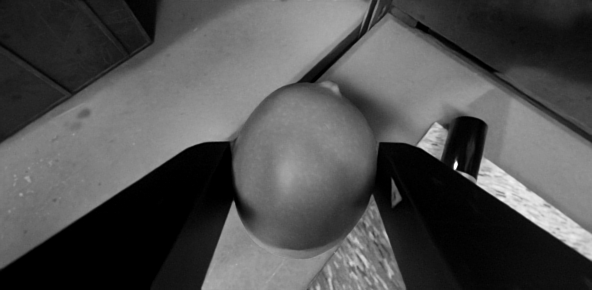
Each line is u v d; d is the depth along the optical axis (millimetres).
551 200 224
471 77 270
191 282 70
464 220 67
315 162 79
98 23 216
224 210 98
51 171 218
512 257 57
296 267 198
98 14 215
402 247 79
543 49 217
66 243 61
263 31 283
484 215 68
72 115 237
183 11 289
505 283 52
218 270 195
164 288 56
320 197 80
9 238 198
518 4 207
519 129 249
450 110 254
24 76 205
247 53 271
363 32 310
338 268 195
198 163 91
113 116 239
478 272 54
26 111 223
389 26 292
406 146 101
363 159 88
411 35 288
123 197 75
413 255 71
